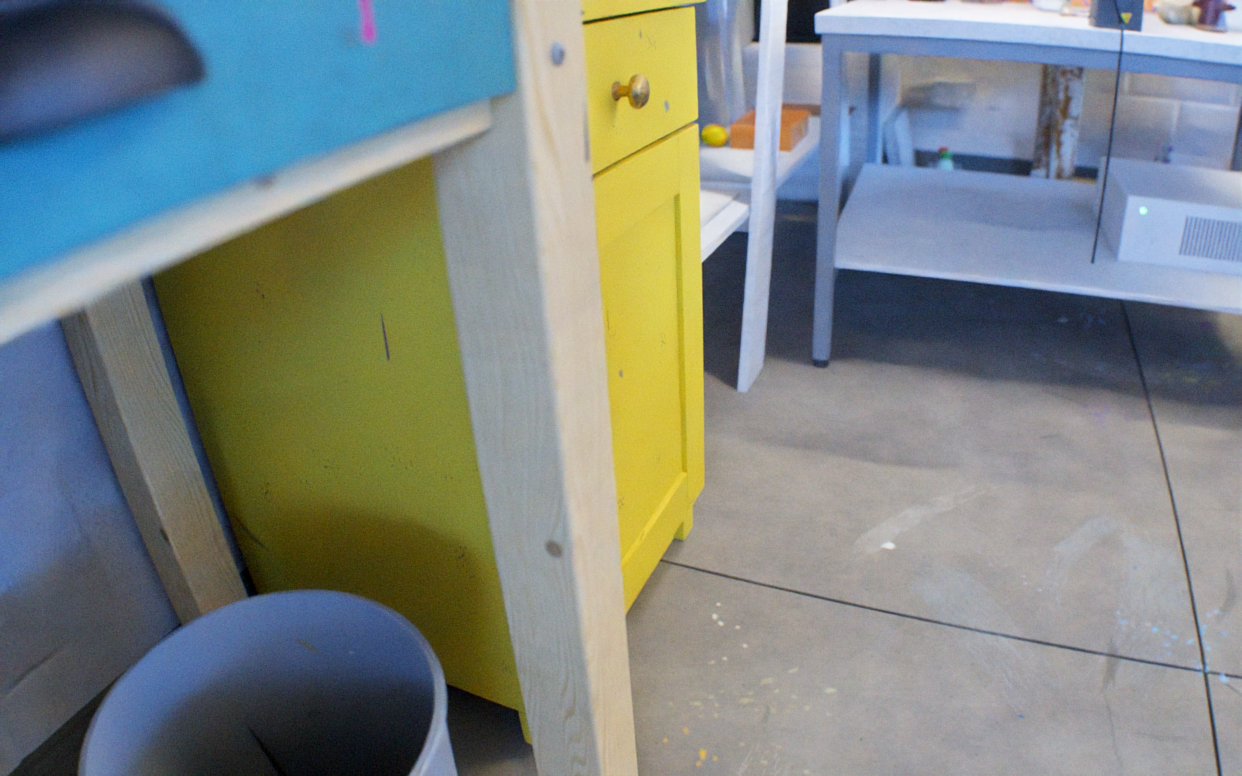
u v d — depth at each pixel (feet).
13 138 0.603
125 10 0.630
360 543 2.874
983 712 2.979
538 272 1.498
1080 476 4.317
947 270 5.189
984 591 3.594
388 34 1.032
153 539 2.772
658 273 3.154
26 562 2.432
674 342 3.428
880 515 4.173
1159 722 2.792
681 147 3.119
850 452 4.717
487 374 1.661
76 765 2.644
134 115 0.714
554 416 1.635
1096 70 8.661
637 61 2.646
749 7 8.947
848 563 3.860
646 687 3.257
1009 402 5.098
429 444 2.465
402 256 2.181
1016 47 4.287
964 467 4.496
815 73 8.604
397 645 2.001
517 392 1.648
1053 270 5.126
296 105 0.910
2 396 2.308
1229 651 3.045
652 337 3.192
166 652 1.875
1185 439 4.542
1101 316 6.201
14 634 2.396
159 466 2.629
